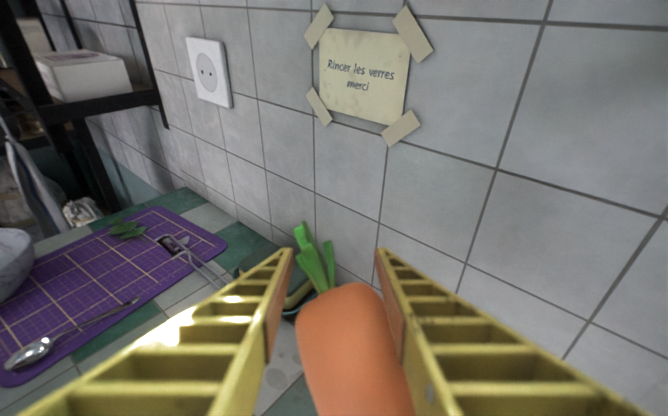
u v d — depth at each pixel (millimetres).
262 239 559
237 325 78
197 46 441
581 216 229
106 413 57
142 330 404
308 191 426
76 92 534
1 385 342
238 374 61
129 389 57
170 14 469
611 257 228
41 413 53
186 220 598
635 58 180
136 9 543
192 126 569
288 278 119
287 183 450
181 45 484
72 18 777
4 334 393
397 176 321
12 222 1048
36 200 555
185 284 469
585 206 225
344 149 353
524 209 253
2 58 942
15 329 399
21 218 1048
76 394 56
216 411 52
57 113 511
